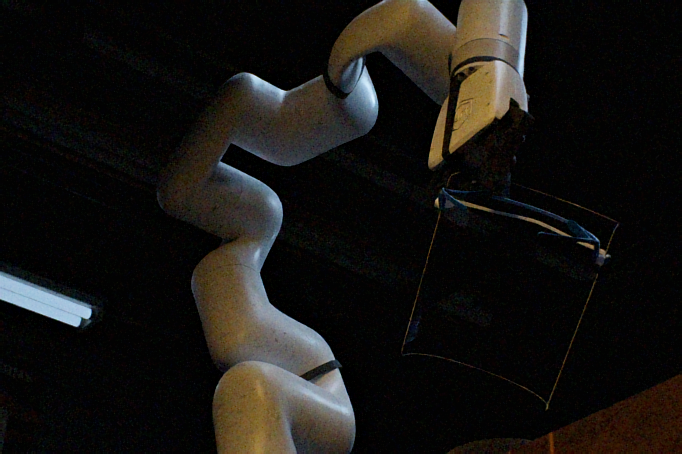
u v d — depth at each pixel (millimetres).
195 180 1694
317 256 3539
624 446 933
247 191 1746
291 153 1721
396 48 1530
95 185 3264
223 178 1725
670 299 4414
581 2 3274
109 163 3160
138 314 4541
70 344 4334
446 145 1398
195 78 2929
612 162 3805
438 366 4503
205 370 4833
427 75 1551
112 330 4633
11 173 3887
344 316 4528
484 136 1376
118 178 3209
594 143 3735
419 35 1523
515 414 5045
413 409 5095
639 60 3299
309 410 1576
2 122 3056
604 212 4009
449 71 1528
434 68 1544
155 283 4375
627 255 3991
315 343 1693
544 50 3421
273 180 3206
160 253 4225
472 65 1438
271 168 3167
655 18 3305
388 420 4978
